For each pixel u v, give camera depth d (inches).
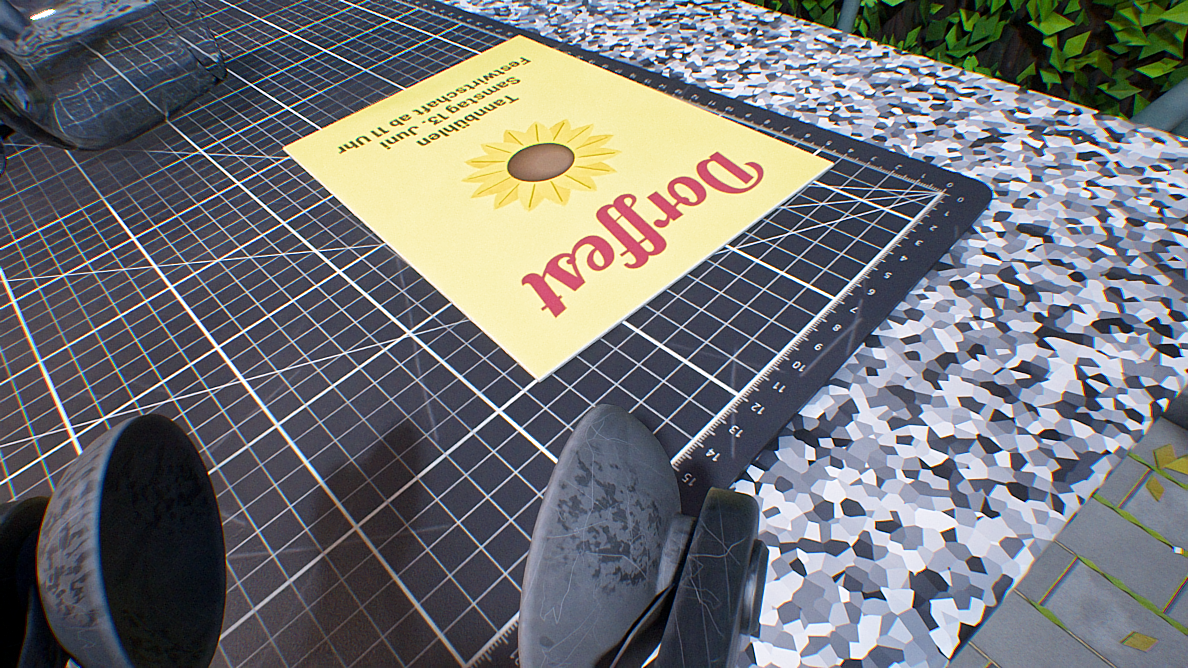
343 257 9.91
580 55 13.58
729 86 12.13
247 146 12.76
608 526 2.93
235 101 14.26
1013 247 8.40
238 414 8.01
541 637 2.84
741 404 7.17
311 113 13.37
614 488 3.02
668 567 3.15
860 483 6.47
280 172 11.90
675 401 7.31
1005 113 10.43
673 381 7.50
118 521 3.91
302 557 6.59
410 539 6.57
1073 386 6.90
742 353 7.65
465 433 7.38
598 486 2.99
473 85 13.10
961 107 10.70
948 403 6.96
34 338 9.55
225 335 9.04
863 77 11.74
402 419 7.63
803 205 9.34
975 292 7.96
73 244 11.16
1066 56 36.01
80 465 3.22
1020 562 5.78
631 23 14.60
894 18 43.27
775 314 8.00
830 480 6.54
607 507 2.96
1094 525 34.30
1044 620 31.56
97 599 2.93
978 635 31.50
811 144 10.34
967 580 5.72
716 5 14.68
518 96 12.53
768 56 12.73
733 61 12.77
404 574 6.33
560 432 7.22
